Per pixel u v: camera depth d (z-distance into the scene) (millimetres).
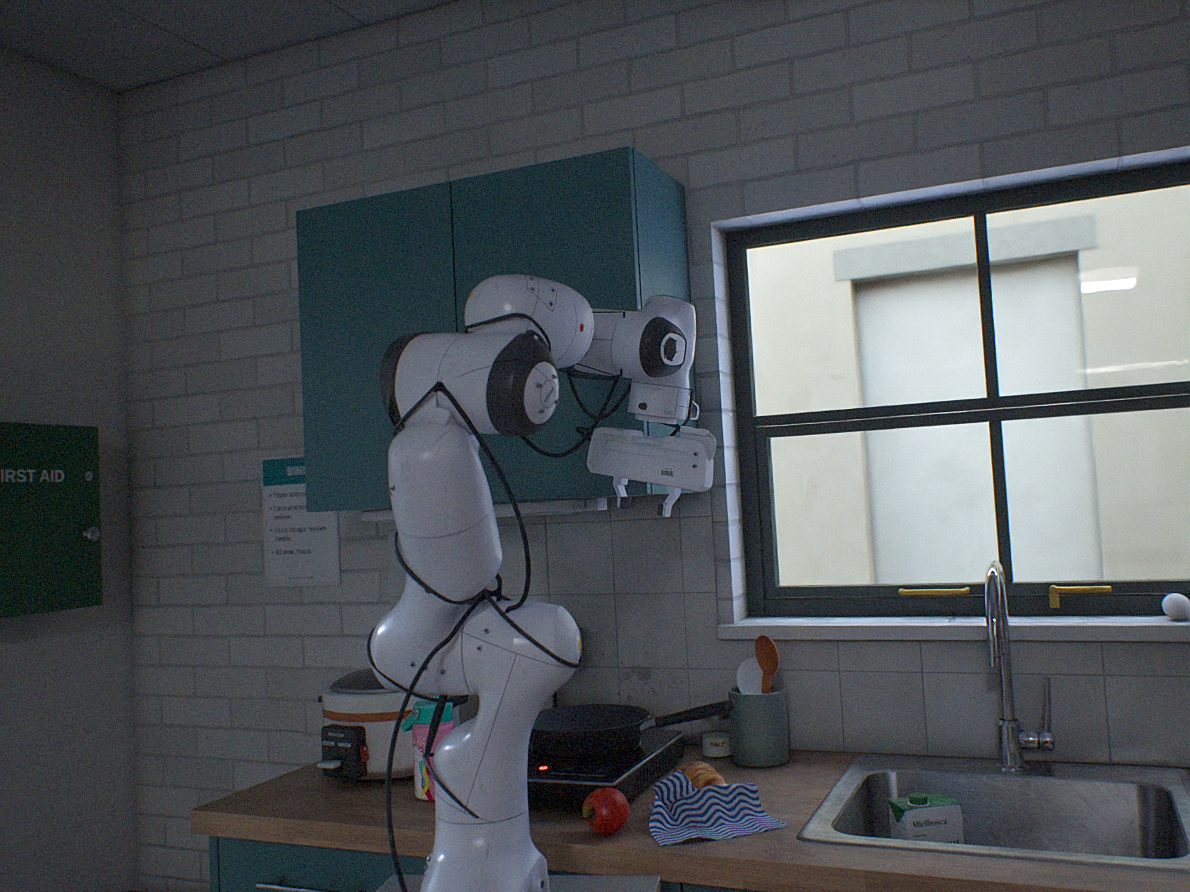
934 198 2053
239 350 2622
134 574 2738
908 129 1992
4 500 2277
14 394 2474
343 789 1915
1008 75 1924
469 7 2387
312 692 2500
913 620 1991
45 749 2483
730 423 2169
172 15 2397
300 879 1784
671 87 2186
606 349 1505
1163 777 1715
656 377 1519
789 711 2039
